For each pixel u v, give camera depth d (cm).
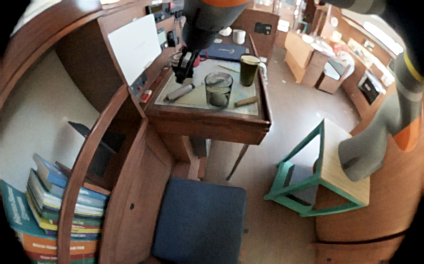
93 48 19.4
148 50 38.0
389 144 25.9
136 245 33.7
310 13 231.9
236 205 56.5
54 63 18.4
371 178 36.9
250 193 102.1
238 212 54.6
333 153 44.3
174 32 54.5
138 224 37.3
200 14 15.6
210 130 44.1
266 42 100.0
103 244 18.6
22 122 10.1
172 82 52.3
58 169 18.6
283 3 187.0
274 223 86.1
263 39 98.3
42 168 10.8
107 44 19.4
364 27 79.4
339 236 44.8
